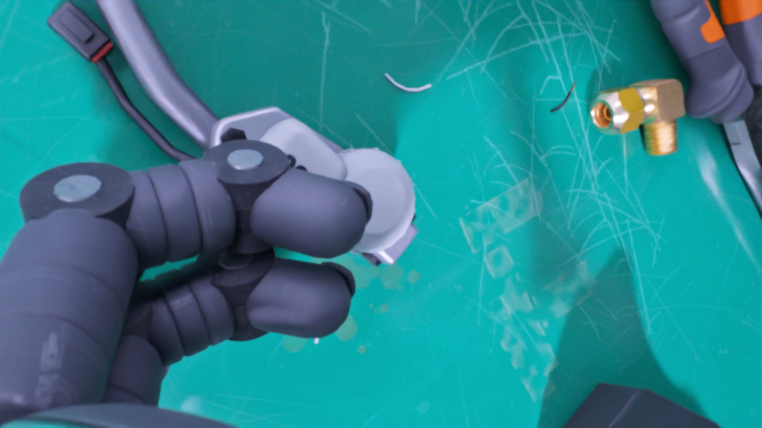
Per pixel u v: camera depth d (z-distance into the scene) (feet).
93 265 0.389
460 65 0.808
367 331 0.755
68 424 0.258
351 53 0.745
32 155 0.606
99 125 0.631
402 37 0.773
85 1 0.625
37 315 0.342
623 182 0.927
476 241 0.820
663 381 0.963
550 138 0.870
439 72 0.795
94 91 0.629
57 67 0.615
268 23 0.703
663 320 0.963
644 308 0.946
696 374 0.994
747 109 0.956
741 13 0.951
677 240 0.974
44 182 0.443
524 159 0.851
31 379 0.313
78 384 0.332
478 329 0.822
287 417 0.714
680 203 0.977
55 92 0.614
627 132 0.929
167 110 0.615
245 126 0.625
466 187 0.813
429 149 0.790
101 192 0.440
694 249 0.990
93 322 0.363
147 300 0.487
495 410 0.834
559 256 0.877
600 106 0.879
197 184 0.467
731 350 1.028
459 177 0.808
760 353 1.058
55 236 0.393
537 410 0.863
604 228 0.912
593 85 0.902
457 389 0.809
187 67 0.666
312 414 0.727
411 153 0.779
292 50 0.714
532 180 0.857
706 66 0.914
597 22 0.904
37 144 0.608
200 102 0.625
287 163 0.501
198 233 0.468
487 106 0.826
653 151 0.915
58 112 0.616
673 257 0.971
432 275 0.792
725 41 0.911
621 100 0.847
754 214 1.050
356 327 0.749
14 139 0.600
